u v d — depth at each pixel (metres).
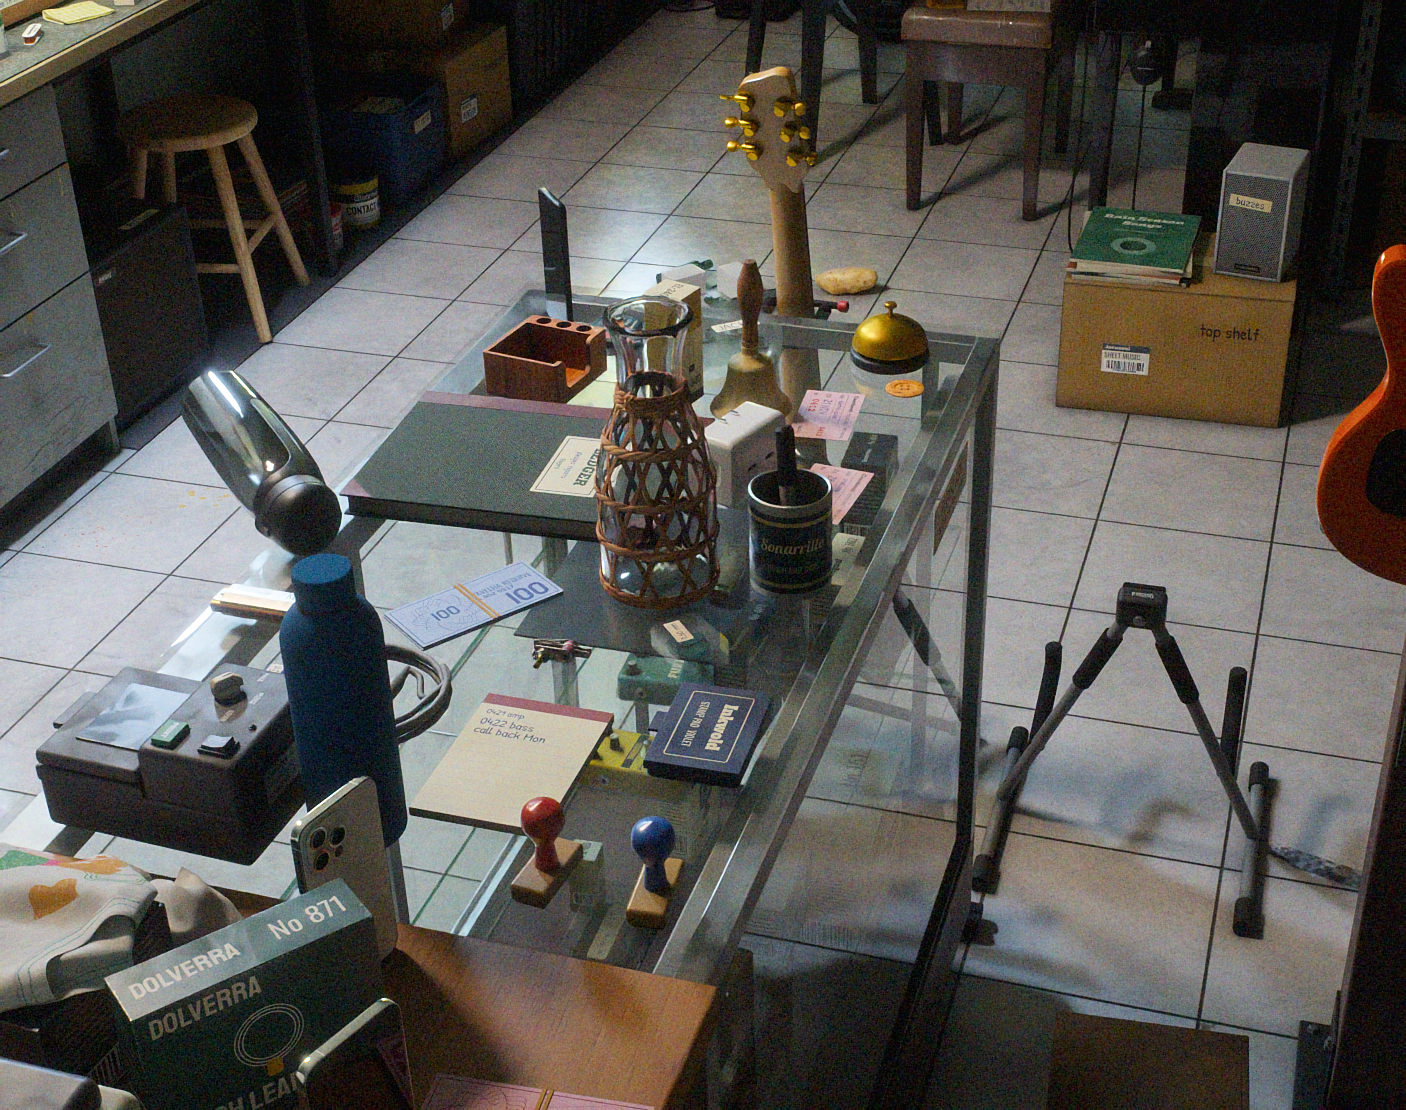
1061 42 4.817
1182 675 2.581
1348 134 4.186
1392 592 3.365
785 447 1.693
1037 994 2.563
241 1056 1.162
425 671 1.617
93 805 1.433
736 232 4.805
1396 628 3.271
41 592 3.461
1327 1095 2.377
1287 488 3.676
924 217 4.861
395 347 4.288
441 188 5.090
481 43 5.277
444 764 1.504
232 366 4.214
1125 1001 2.549
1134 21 3.995
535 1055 1.256
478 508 1.805
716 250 4.712
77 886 1.223
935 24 4.631
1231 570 3.436
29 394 3.575
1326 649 3.222
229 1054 1.156
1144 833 2.836
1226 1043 2.086
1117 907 2.703
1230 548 3.498
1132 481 3.712
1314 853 2.790
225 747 1.377
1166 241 3.911
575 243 4.768
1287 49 3.934
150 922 1.226
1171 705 3.100
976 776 2.466
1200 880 2.746
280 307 4.470
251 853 1.408
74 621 3.378
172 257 4.035
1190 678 2.594
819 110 5.563
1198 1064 2.061
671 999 1.296
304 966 1.162
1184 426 3.896
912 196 4.882
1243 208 3.770
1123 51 5.964
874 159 5.217
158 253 3.987
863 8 5.434
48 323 3.600
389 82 5.140
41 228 3.543
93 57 3.585
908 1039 2.218
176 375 4.110
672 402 1.619
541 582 1.730
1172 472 3.738
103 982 1.177
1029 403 3.994
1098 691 3.137
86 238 3.886
